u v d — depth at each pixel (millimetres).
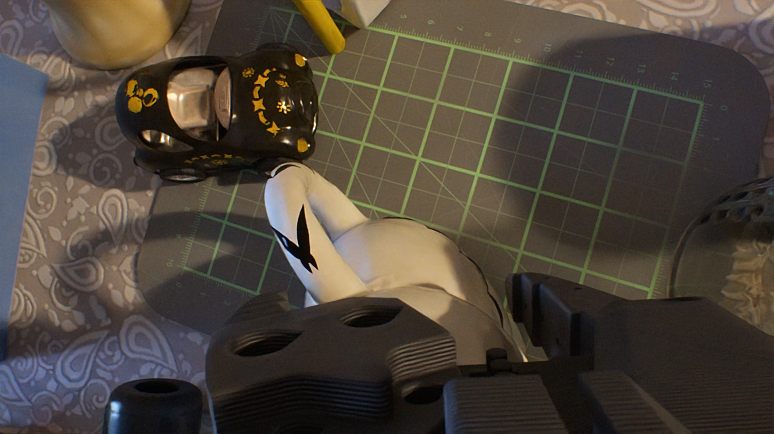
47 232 241
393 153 210
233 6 232
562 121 199
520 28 206
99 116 242
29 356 236
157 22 231
